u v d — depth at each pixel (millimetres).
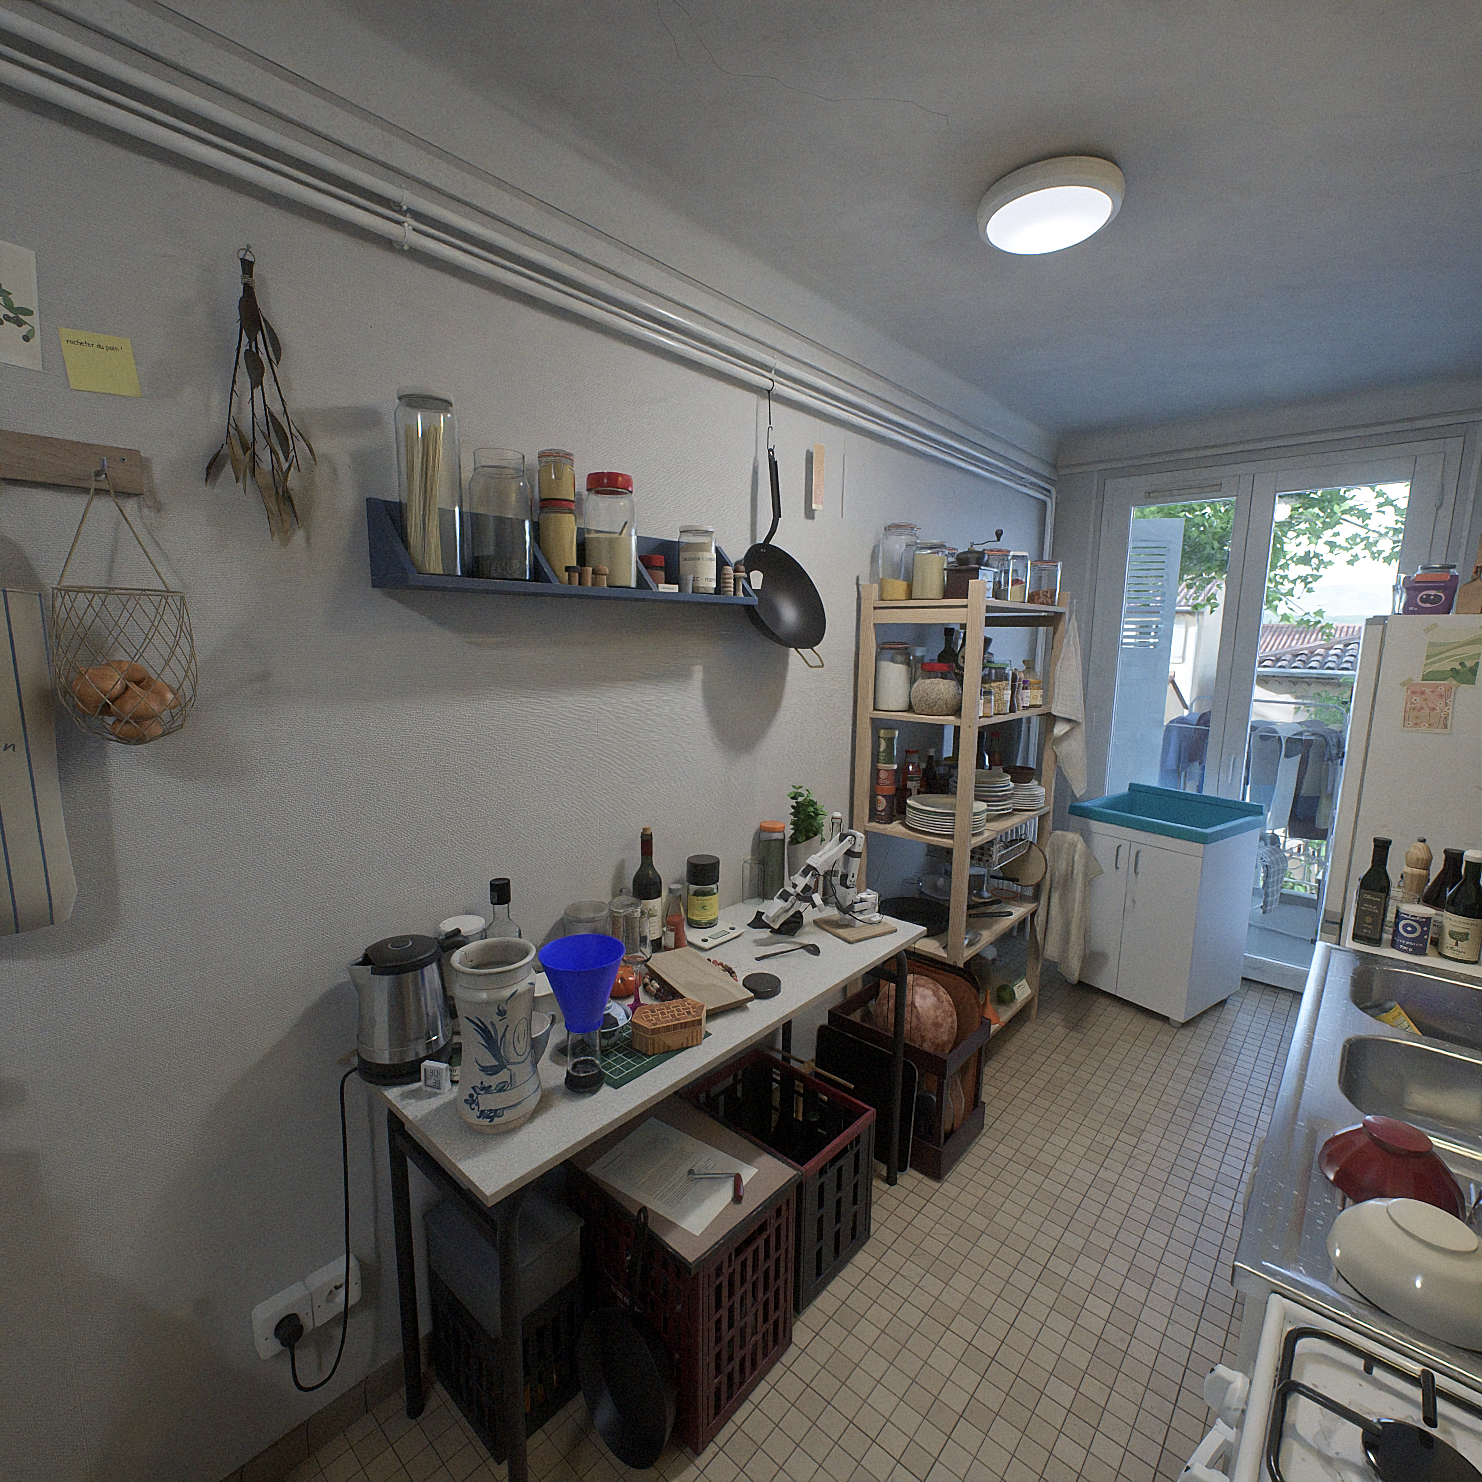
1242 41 1181
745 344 1926
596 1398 1452
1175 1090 2525
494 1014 1108
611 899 1795
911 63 1234
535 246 1456
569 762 1656
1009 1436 1426
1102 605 3582
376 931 1372
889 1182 2072
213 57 1042
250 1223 1265
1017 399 2971
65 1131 1065
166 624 1057
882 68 1246
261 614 1176
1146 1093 2506
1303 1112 1082
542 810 1617
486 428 1422
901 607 2432
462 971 1097
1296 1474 626
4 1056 1007
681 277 1741
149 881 1106
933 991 2255
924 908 2703
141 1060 1124
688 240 1721
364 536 1278
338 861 1307
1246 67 1234
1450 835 2088
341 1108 1299
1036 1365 1565
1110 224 1707
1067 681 2695
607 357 1611
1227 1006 3107
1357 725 2198
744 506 1993
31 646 918
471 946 1183
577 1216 1461
